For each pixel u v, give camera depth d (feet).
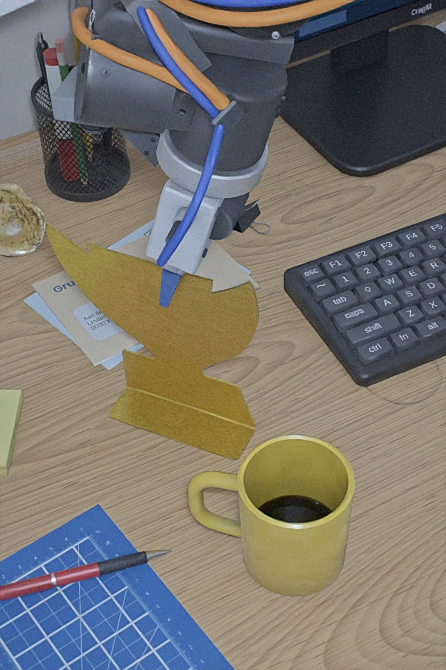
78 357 3.100
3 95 3.930
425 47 4.034
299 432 2.899
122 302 2.634
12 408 2.936
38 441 2.902
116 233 3.451
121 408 2.963
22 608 2.559
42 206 3.549
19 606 2.563
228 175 2.116
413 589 2.577
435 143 3.657
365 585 2.587
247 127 2.039
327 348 3.098
